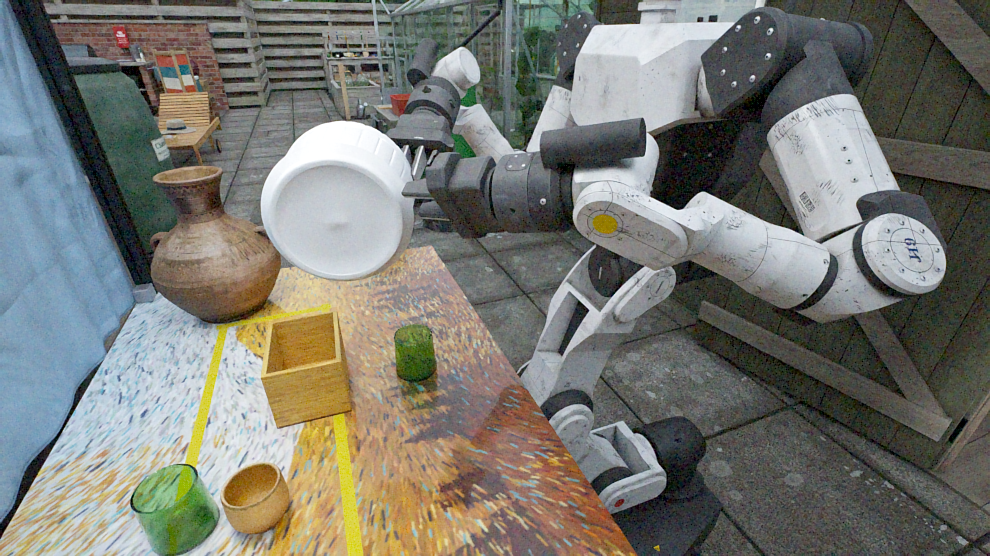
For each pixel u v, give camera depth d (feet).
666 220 1.304
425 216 1.907
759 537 4.415
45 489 2.277
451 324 3.567
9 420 2.322
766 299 1.481
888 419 5.165
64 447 2.508
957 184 4.174
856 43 1.723
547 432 2.598
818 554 4.270
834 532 4.459
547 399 3.072
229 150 19.200
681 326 7.641
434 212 1.875
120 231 3.696
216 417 2.703
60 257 3.006
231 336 3.429
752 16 1.697
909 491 4.850
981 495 4.791
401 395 2.866
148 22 26.188
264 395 2.868
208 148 19.564
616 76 2.234
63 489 2.276
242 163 17.256
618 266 2.793
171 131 16.793
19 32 2.999
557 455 2.456
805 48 1.637
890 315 4.880
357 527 2.098
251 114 27.869
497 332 7.453
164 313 3.714
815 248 1.394
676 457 3.964
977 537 4.415
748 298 6.182
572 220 1.553
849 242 1.398
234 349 3.288
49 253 2.821
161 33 26.667
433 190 1.648
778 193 5.434
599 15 8.920
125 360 3.178
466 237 1.854
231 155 18.400
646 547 3.770
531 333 7.427
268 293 3.684
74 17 25.572
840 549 4.312
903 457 5.144
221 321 3.562
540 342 3.227
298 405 2.595
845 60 1.721
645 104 2.106
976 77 3.856
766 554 4.278
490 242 10.676
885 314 4.915
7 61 2.835
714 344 6.859
